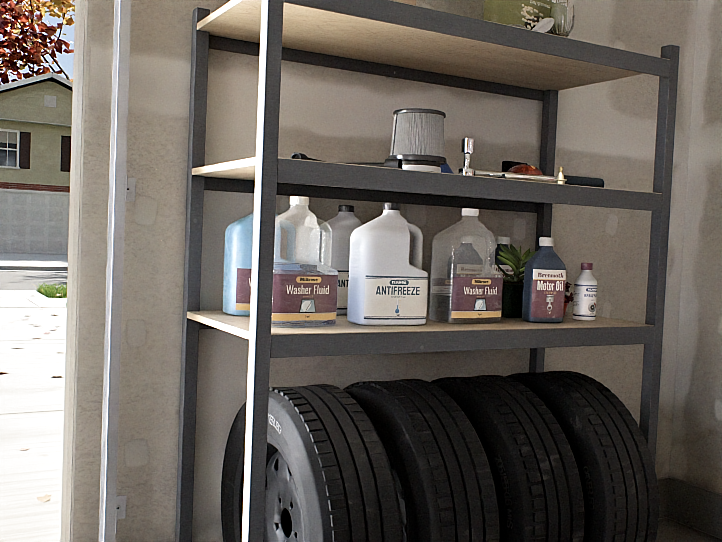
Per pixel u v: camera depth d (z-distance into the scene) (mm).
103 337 1999
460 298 2020
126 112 1902
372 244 1878
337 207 2295
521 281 2272
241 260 1974
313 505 1645
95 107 1958
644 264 2915
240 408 2018
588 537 2033
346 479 1670
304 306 1799
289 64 2198
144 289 2041
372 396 1963
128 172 2005
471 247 2335
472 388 2079
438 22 1808
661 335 2221
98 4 1948
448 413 1922
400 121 1949
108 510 1935
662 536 2850
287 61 2195
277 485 1936
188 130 2073
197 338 2059
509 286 2233
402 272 1908
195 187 2034
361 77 2309
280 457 1932
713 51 2909
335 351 1728
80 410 1982
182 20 2049
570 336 2057
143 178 2024
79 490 1992
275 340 1658
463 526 1766
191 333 2051
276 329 1735
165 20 2028
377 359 2389
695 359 2954
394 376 2421
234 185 2114
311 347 1700
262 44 1629
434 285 2112
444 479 1779
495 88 2511
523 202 2592
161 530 2099
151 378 2063
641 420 2241
